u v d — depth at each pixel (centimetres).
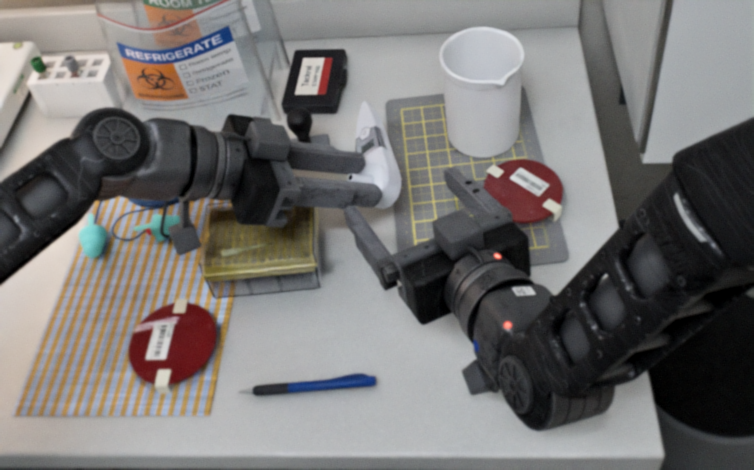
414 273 66.8
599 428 71.3
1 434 76.4
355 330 80.6
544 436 71.3
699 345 133.1
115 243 91.3
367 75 107.7
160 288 86.3
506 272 63.9
